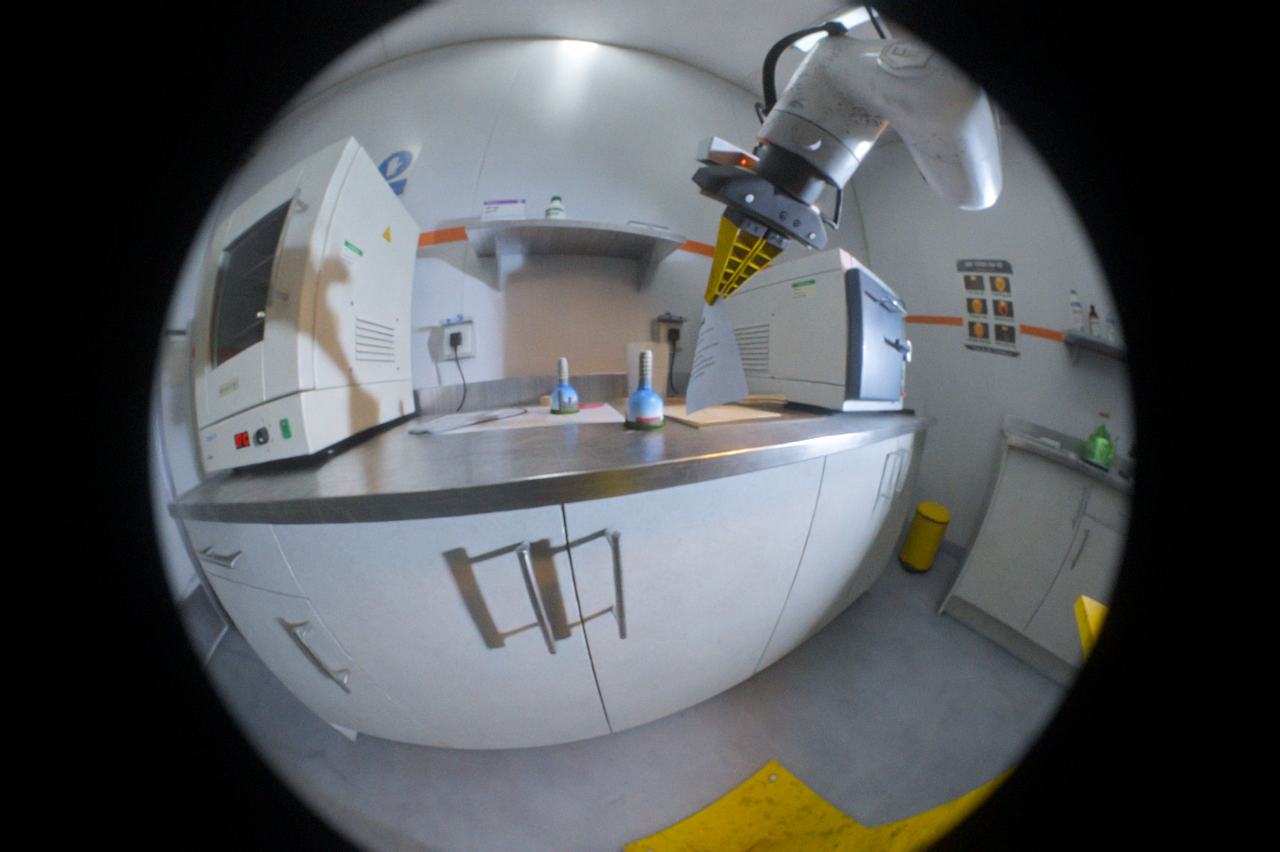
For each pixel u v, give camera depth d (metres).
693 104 0.656
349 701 0.187
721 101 0.677
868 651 0.676
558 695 0.356
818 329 0.537
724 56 0.410
